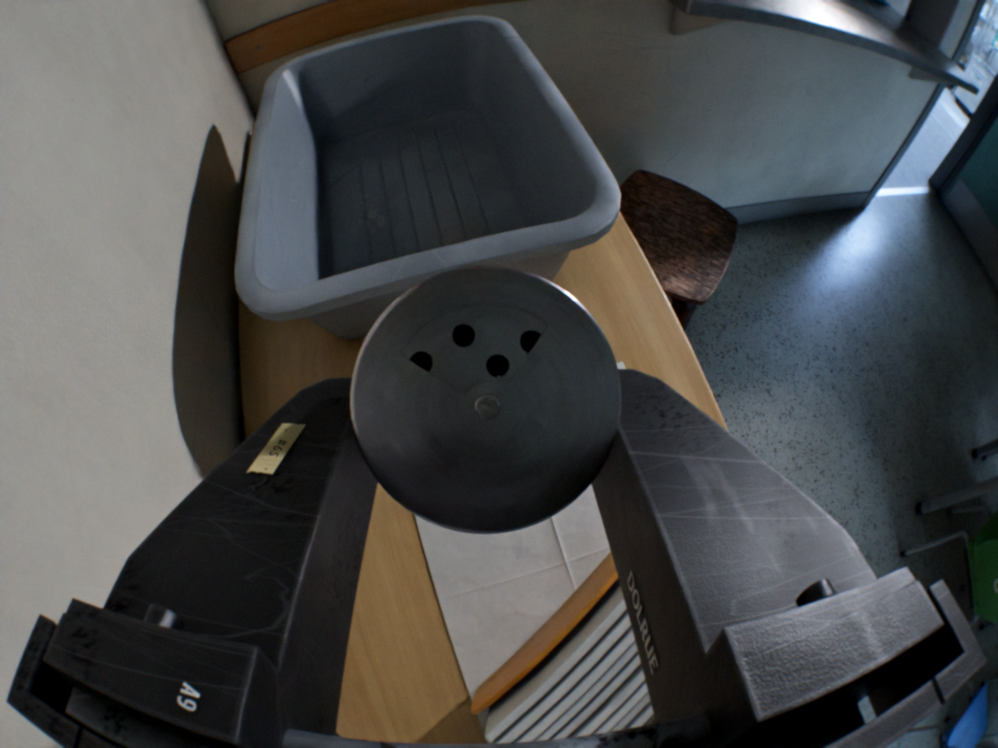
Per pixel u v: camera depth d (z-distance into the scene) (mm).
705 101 894
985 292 1341
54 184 173
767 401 1186
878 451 1107
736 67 798
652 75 804
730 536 62
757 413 1174
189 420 325
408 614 339
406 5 545
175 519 64
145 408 266
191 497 69
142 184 292
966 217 1403
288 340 435
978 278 1372
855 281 1341
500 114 497
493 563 354
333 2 499
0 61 82
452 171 509
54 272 179
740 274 1347
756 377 1214
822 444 1129
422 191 498
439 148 526
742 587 54
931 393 1166
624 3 627
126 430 237
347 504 83
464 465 85
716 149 1062
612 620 232
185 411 322
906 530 1002
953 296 1325
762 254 1378
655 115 917
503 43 433
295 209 411
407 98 528
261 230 334
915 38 601
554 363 84
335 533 74
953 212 1488
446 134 537
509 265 362
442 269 305
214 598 51
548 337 84
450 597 344
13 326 139
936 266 1385
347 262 464
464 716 305
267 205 353
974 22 450
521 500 86
